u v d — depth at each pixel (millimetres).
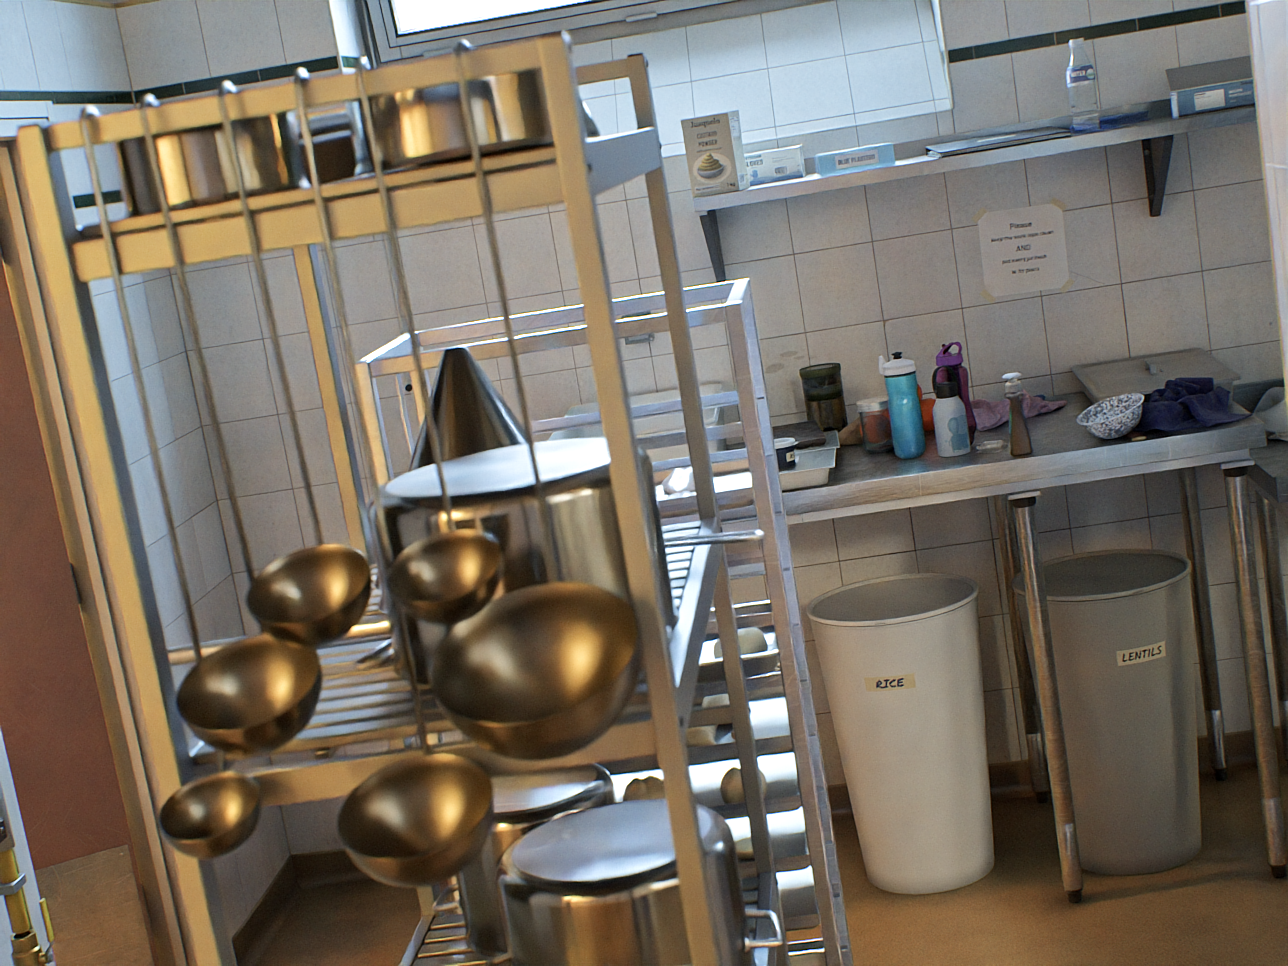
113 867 4670
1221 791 4999
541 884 2365
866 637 4528
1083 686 4491
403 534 2064
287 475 5198
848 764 4703
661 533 2162
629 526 1845
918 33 5027
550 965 2370
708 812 2507
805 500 4309
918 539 5100
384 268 5068
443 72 1789
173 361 5048
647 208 4985
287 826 5396
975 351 4992
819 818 2946
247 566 1911
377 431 2880
